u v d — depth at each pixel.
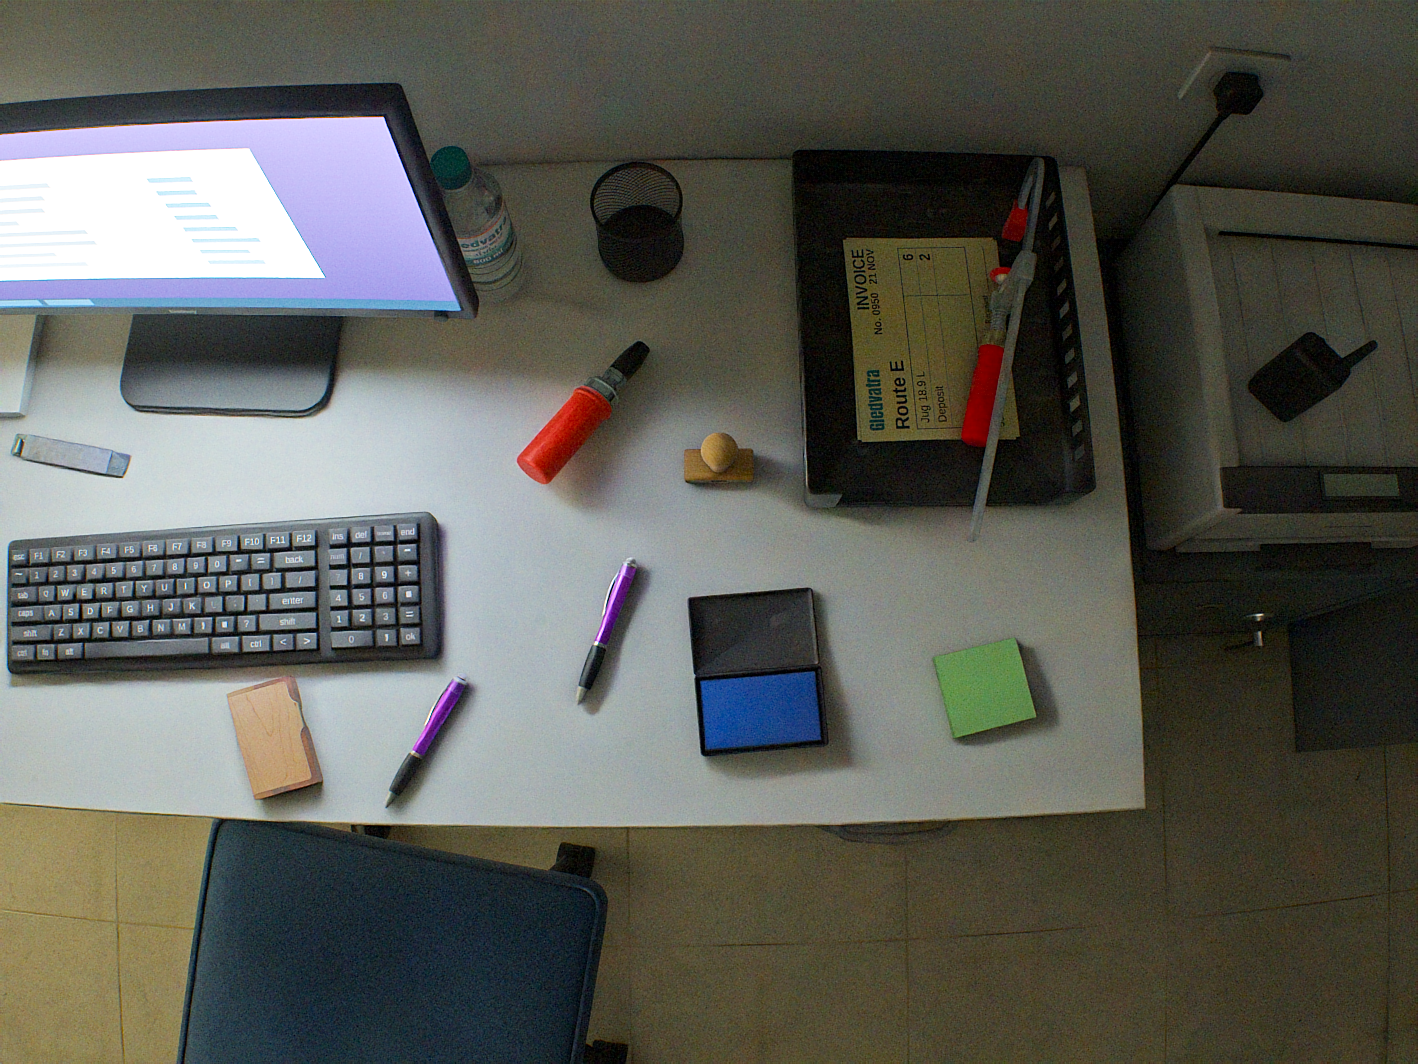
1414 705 1.415
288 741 1.025
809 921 1.706
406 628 1.043
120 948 1.678
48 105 0.710
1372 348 0.921
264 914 1.252
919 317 1.125
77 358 1.118
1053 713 1.051
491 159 1.162
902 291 1.130
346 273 0.928
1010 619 1.069
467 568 1.075
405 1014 1.242
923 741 1.045
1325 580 1.265
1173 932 1.701
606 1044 1.631
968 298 1.130
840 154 1.102
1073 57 0.981
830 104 1.073
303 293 0.964
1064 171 1.168
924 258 1.138
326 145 0.746
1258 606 1.477
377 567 1.052
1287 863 1.723
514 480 1.093
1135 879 1.719
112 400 1.108
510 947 1.258
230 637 1.039
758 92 1.052
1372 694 1.528
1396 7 0.856
